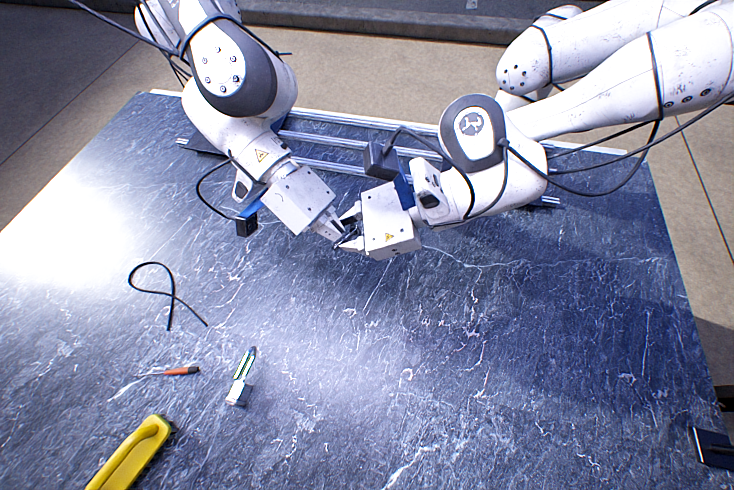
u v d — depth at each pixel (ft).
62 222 3.024
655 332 2.261
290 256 2.718
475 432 1.997
